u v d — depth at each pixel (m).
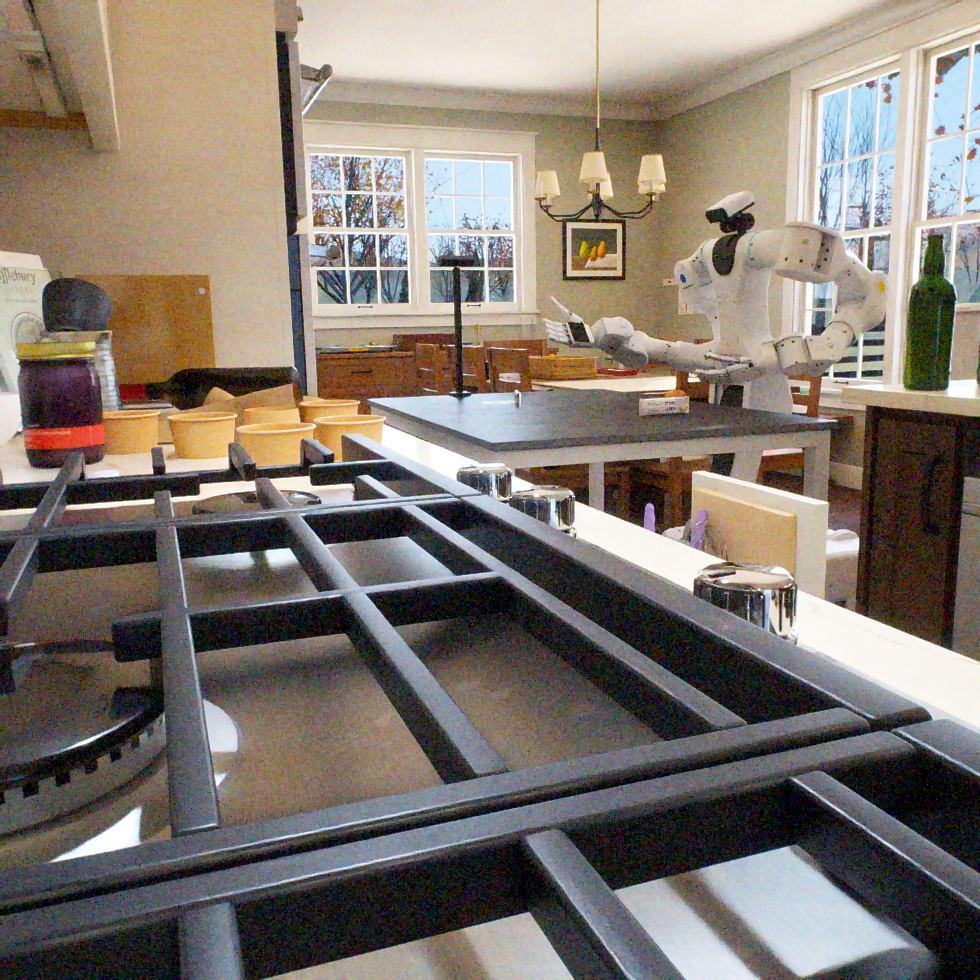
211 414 1.056
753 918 0.204
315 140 6.578
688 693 0.215
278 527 0.426
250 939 0.143
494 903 0.158
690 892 0.214
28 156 1.591
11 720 0.250
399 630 0.402
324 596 0.298
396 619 0.307
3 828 0.230
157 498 0.476
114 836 0.238
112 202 1.647
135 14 1.612
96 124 1.423
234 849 0.155
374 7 4.989
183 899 0.141
